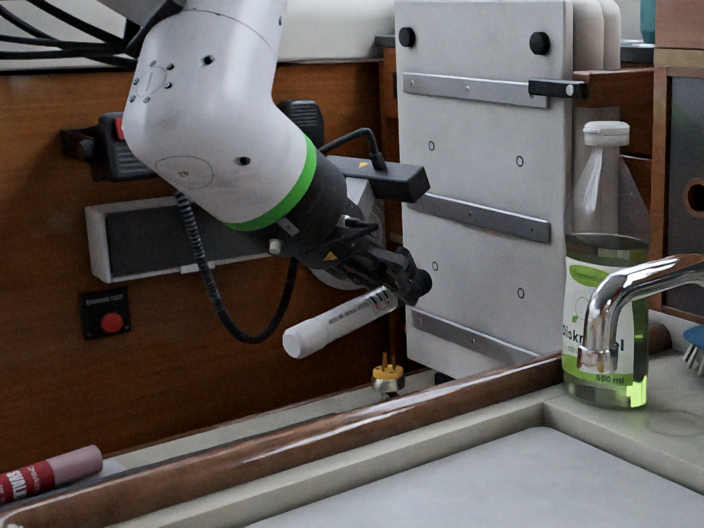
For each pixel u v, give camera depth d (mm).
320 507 666
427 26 1093
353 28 1322
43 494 960
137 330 1219
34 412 1157
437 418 761
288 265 1338
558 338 1017
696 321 903
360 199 992
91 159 1048
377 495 683
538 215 1009
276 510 660
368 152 1388
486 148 1053
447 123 1095
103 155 1073
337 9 1306
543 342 1036
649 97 968
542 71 971
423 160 1139
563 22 940
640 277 575
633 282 570
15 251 1114
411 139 1150
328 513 658
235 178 823
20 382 1142
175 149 782
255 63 834
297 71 1297
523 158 1012
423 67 1111
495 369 815
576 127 972
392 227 1393
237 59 818
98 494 608
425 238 1161
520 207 1028
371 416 728
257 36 844
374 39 1346
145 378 1237
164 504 629
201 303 1267
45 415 1166
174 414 1270
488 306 1094
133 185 1186
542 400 805
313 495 677
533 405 798
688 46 859
